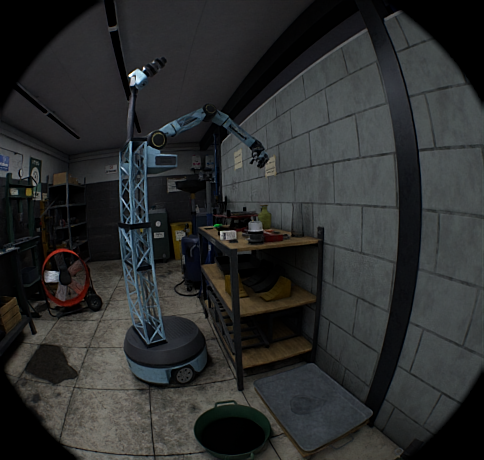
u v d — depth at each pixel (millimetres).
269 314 1638
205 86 2558
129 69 1829
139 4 921
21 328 1489
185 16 1190
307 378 1325
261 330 1730
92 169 4848
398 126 797
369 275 1090
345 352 1257
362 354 1114
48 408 886
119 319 2410
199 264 3289
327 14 965
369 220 1071
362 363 1106
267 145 2096
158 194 5413
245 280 1895
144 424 1042
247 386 1467
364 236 1114
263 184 2264
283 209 1931
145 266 1408
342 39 1445
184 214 5650
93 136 3735
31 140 2649
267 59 1811
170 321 1809
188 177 5568
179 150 5427
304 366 1403
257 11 1191
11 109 1519
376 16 653
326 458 783
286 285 1547
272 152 2017
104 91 2152
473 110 428
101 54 1405
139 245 1583
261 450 906
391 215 933
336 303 1354
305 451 768
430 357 686
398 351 862
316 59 1882
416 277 807
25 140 2399
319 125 1351
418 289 796
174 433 1010
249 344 1668
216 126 3824
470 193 533
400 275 886
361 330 1137
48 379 1180
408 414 716
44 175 3365
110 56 1489
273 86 2627
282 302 1491
